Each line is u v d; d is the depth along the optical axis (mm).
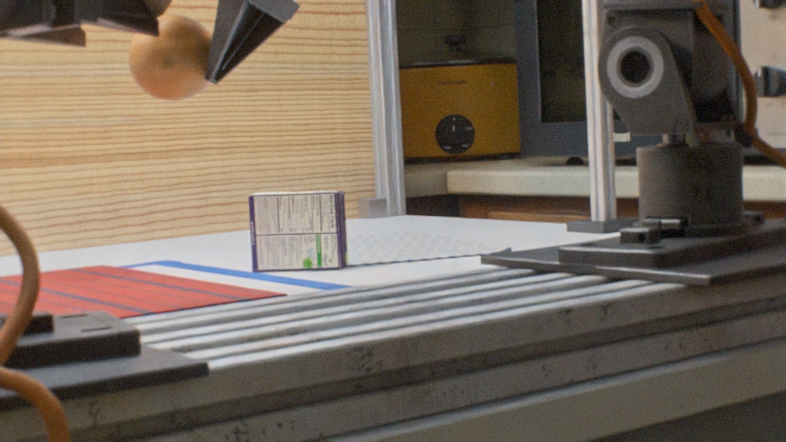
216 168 1672
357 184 1799
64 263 1400
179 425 545
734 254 790
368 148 1808
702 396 705
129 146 1601
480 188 2036
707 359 713
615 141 1931
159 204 1627
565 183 1894
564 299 694
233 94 1683
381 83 1782
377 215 1785
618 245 781
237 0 948
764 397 751
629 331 698
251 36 1009
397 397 602
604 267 764
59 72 1547
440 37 2916
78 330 560
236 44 1003
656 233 781
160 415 540
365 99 1802
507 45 2871
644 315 695
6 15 905
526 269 818
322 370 577
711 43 822
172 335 634
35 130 1532
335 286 1095
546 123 2039
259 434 560
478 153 2387
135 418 527
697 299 718
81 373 515
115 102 1589
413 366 608
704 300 722
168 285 1145
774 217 1670
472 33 2955
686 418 713
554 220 1945
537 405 636
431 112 2387
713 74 820
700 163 797
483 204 2094
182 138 1643
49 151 1543
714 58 820
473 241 1372
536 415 636
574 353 667
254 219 1219
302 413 572
